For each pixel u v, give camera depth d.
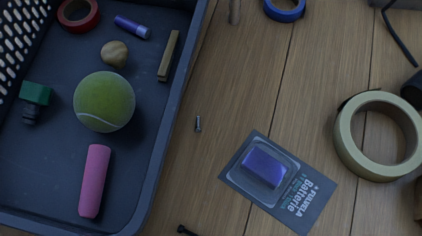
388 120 0.415
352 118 0.388
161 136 0.299
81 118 0.363
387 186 0.382
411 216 0.368
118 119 0.366
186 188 0.383
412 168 0.364
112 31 0.464
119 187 0.379
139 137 0.403
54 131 0.406
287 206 0.373
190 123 0.414
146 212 0.273
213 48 0.457
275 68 0.444
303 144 0.403
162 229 0.365
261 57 0.451
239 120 0.415
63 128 0.407
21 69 0.431
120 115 0.365
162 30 0.464
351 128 0.383
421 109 0.405
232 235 0.363
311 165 0.393
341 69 0.444
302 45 0.459
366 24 0.475
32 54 0.447
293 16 0.464
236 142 0.404
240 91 0.431
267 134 0.408
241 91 0.431
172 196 0.379
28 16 0.482
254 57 0.451
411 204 0.373
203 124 0.413
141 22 0.470
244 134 0.408
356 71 0.443
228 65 0.446
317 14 0.481
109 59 0.413
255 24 0.473
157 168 0.288
